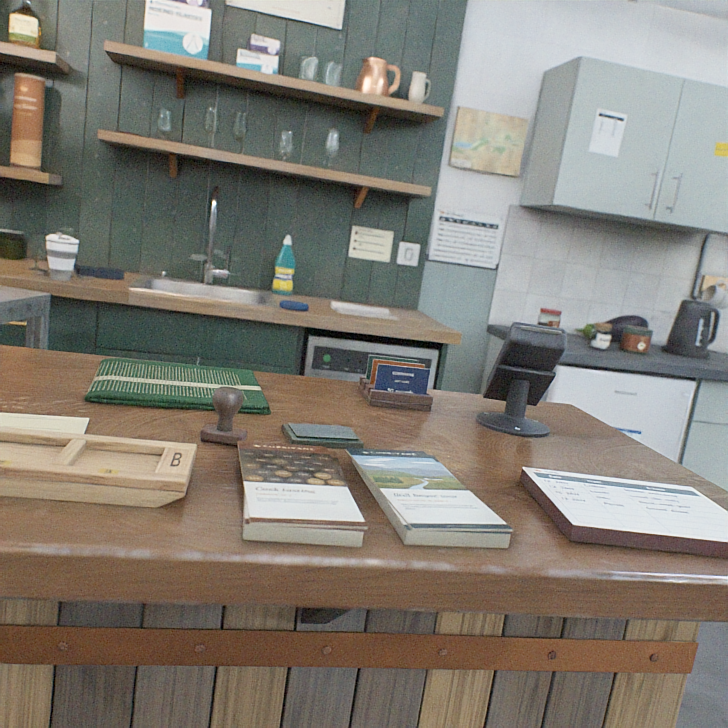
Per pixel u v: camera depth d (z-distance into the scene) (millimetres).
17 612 740
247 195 2740
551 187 2689
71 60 2534
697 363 2719
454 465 857
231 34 2615
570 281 3077
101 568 535
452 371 3072
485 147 2878
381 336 2589
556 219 3006
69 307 2189
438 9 2735
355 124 2762
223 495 664
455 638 844
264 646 799
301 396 1081
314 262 2842
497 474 849
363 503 695
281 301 2356
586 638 883
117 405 897
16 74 2396
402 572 585
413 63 2757
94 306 2202
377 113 2651
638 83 2633
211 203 2460
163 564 544
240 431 817
